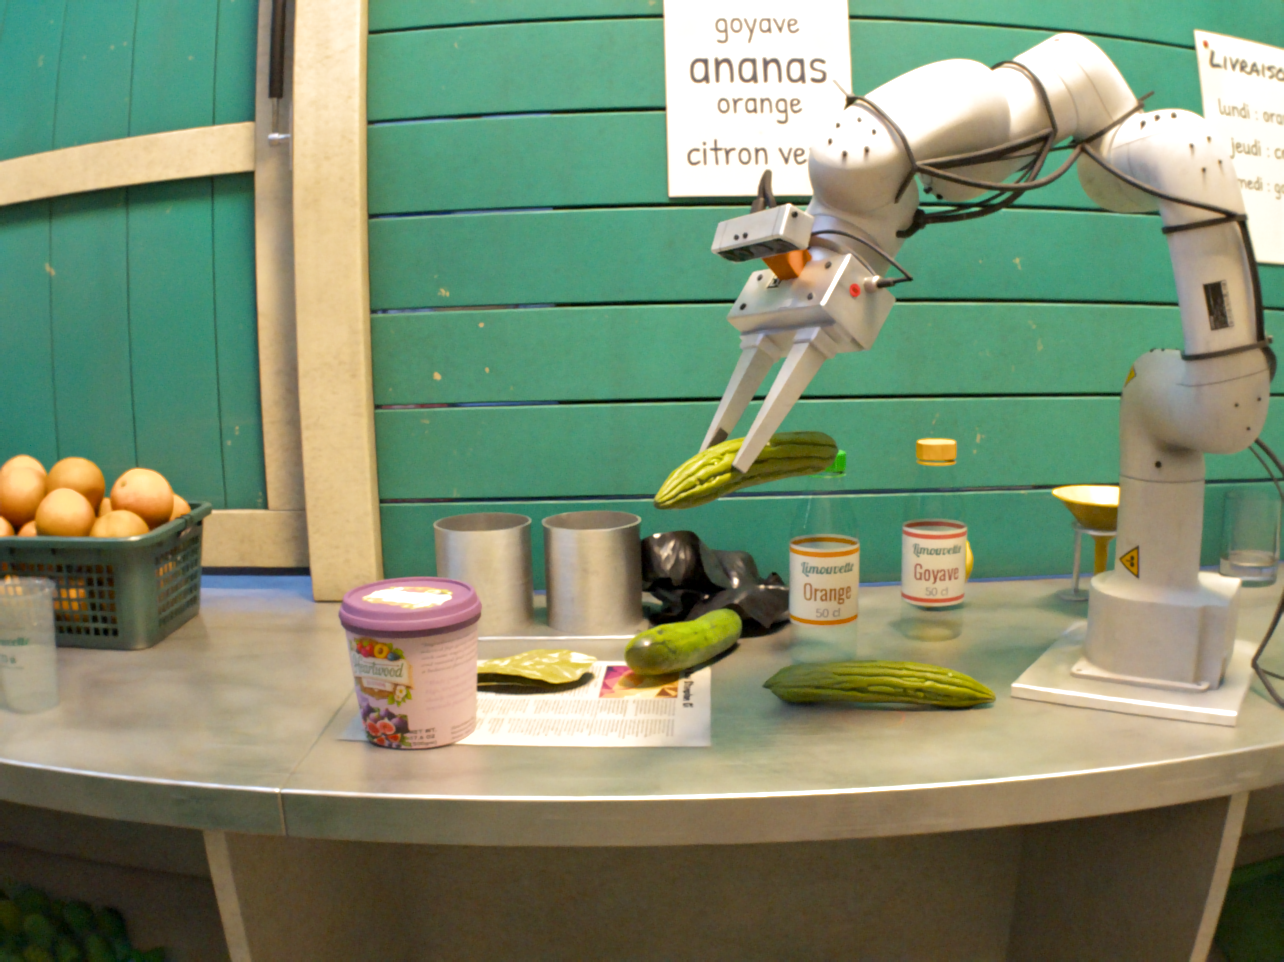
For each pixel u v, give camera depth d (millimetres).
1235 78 1213
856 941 1408
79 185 1268
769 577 1230
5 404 1323
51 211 1287
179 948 1211
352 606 846
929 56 1223
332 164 1216
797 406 1284
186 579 1188
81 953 1106
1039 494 1295
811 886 1396
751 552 1309
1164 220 777
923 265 1259
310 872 1027
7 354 1314
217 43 1257
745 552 1229
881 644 1094
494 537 1134
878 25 1219
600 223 1257
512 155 1247
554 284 1267
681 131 1238
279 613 1240
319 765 819
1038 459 1289
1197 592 896
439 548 1154
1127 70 1219
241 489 1335
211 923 1284
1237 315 765
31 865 1358
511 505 1304
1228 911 1185
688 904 1401
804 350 787
